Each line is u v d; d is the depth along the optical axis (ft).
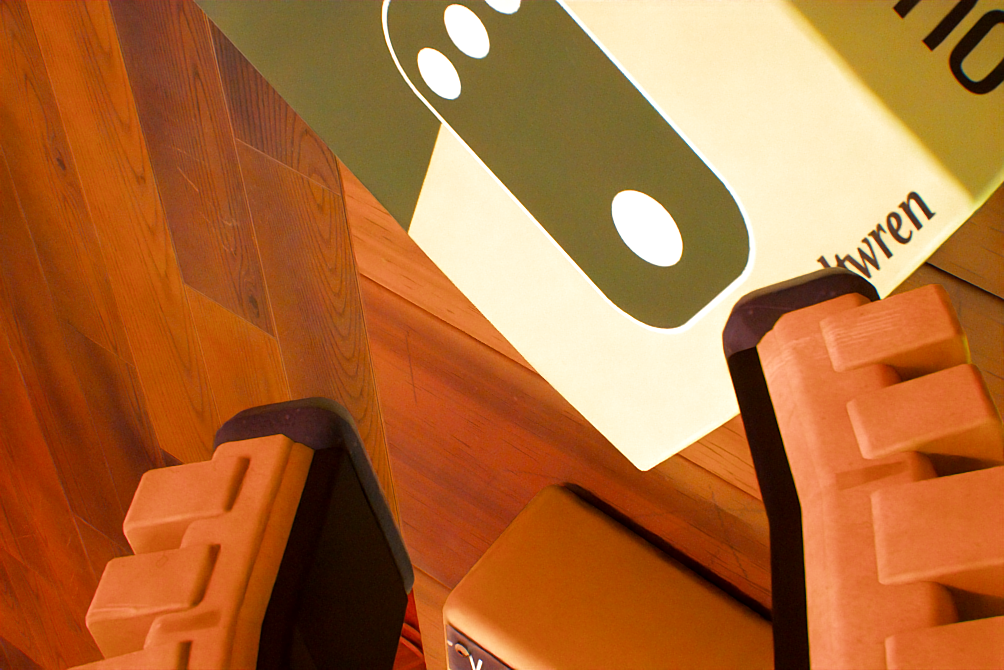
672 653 1.367
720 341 0.864
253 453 0.561
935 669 0.418
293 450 0.559
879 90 0.721
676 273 0.856
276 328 7.406
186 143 6.984
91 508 10.041
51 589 11.363
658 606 1.392
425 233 0.972
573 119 0.838
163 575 0.527
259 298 7.347
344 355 7.175
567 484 1.482
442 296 1.435
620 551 1.421
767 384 0.520
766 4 0.720
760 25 0.729
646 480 1.404
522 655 1.371
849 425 0.490
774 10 0.719
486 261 0.952
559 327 0.945
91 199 7.789
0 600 12.220
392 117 0.929
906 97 0.725
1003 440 0.478
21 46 7.375
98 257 8.085
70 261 8.299
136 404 8.786
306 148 6.459
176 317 7.939
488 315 0.980
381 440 7.397
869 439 0.481
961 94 0.736
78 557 10.671
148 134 7.133
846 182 0.752
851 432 0.487
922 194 0.733
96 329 8.563
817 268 0.792
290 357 7.477
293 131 6.447
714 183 0.802
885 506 0.461
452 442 1.562
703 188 0.808
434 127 0.911
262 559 0.526
